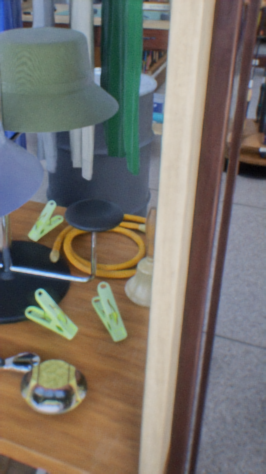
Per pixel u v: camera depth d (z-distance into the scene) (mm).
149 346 462
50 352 711
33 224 1030
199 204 452
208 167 436
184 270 465
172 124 372
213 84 407
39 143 1349
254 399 1498
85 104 810
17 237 985
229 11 382
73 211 736
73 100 803
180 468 590
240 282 2007
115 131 1314
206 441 1374
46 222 979
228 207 840
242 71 678
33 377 611
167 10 3122
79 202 760
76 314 783
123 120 1166
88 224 709
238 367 1610
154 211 766
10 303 791
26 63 780
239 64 593
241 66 638
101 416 615
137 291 809
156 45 2748
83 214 725
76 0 1097
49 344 725
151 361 468
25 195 569
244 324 1789
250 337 1730
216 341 1714
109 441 585
